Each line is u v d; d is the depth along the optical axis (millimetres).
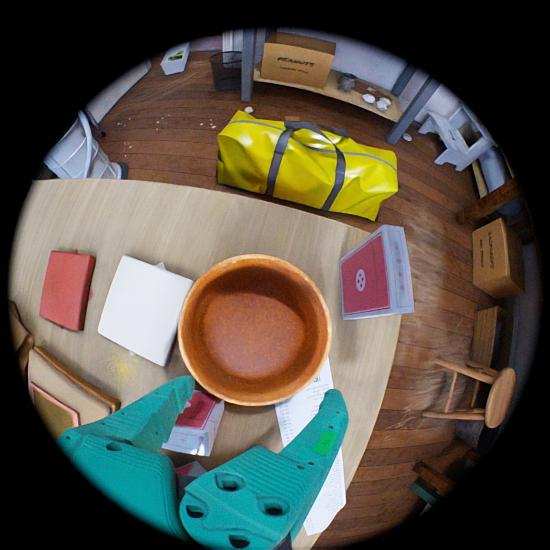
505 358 933
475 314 1122
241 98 1157
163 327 196
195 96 1166
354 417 213
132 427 57
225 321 208
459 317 1103
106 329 188
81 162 656
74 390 161
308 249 234
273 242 231
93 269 206
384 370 224
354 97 1070
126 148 1058
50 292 184
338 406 84
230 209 232
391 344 228
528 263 948
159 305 198
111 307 192
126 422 59
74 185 219
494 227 981
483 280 1052
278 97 1217
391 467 935
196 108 1145
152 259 217
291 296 207
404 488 913
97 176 809
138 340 191
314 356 177
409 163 1233
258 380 193
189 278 218
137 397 195
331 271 233
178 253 221
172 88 1172
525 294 962
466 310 1116
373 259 163
